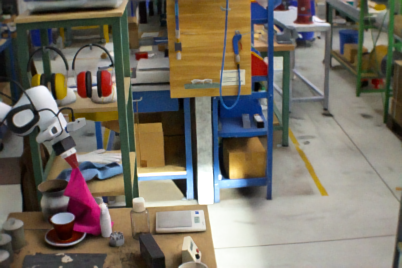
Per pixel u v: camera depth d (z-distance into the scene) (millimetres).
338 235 3765
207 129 4041
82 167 2465
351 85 6859
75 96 2284
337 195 4287
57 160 2628
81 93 2085
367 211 4042
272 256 3571
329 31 5758
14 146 5370
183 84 3906
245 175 4255
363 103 6232
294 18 6102
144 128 4153
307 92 6638
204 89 3926
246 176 4259
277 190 4399
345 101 6308
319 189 4387
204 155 4106
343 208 4099
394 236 3715
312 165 4795
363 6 6099
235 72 3897
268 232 3839
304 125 5659
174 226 2072
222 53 3848
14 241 1972
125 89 2405
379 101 6284
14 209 4218
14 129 1948
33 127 2014
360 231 3797
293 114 5960
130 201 2340
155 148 4262
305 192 4352
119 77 2163
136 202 1996
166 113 4384
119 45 2121
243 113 4398
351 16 6538
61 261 1909
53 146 1995
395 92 5292
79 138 5513
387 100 5561
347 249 3603
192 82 3841
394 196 4231
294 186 4451
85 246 2004
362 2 6083
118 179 2428
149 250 1839
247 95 3998
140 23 6111
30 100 1943
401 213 3135
